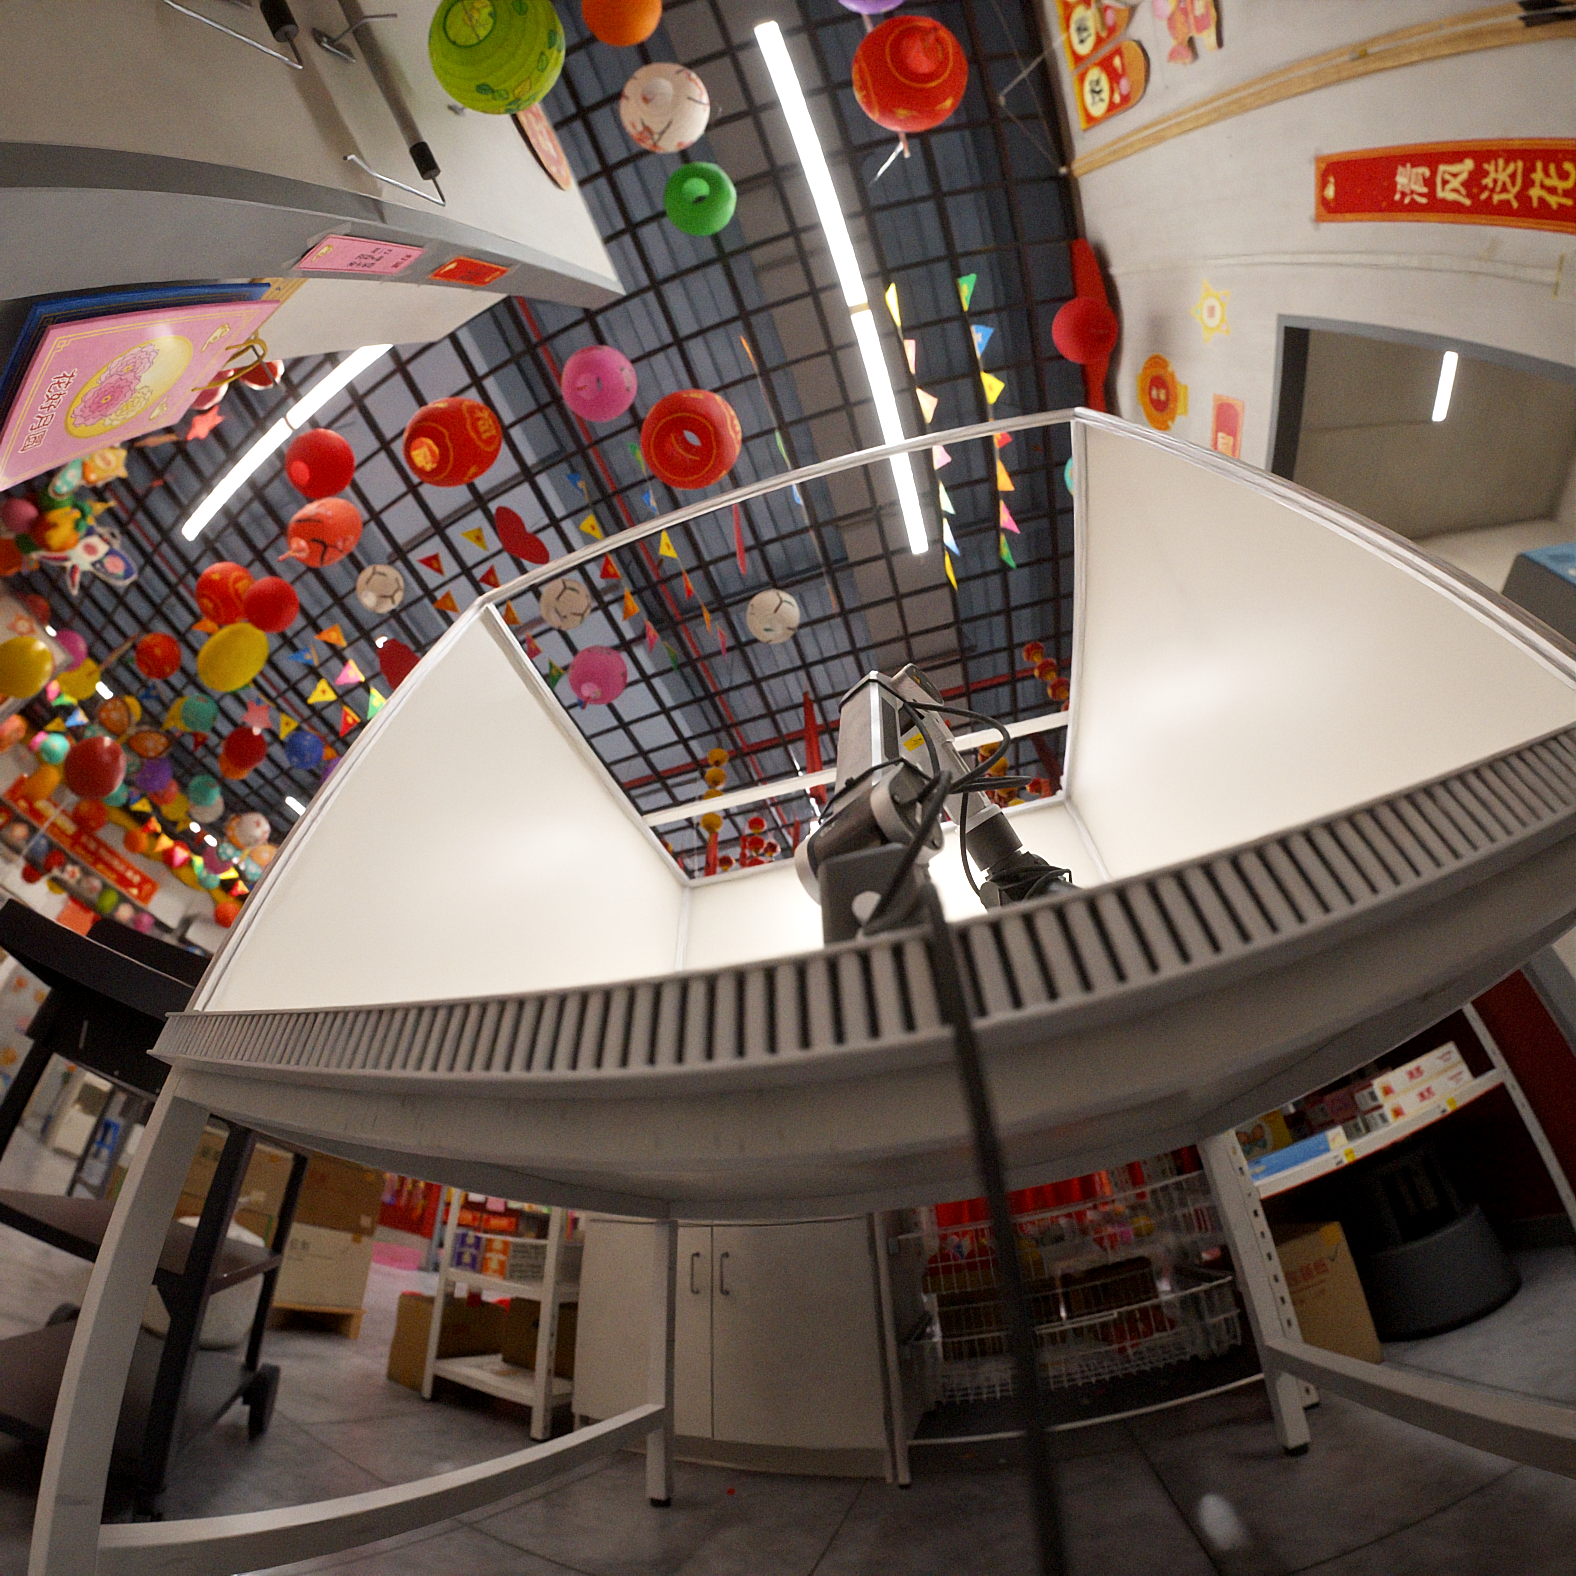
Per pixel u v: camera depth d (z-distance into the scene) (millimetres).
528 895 994
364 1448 537
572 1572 355
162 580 2086
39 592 1850
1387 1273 624
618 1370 933
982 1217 2493
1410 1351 466
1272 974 168
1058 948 171
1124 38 683
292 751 2516
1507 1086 642
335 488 1626
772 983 199
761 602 2266
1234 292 983
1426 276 472
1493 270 339
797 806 5435
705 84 1318
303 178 219
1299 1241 743
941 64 652
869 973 191
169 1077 305
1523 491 1452
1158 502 684
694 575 3652
